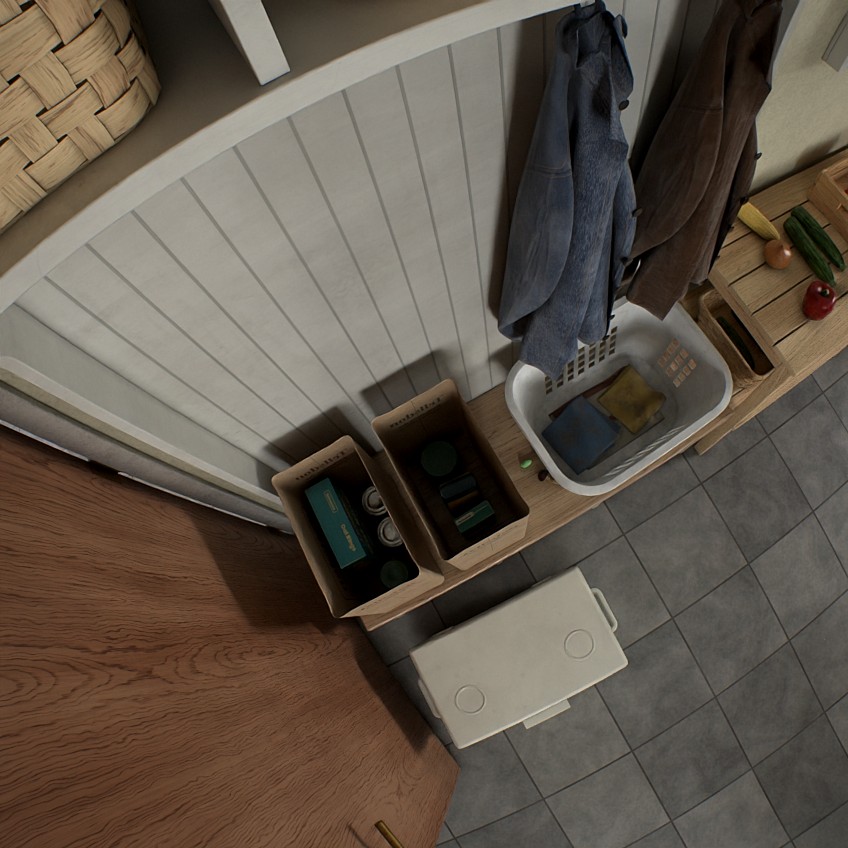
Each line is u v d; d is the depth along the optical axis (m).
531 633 1.407
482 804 1.575
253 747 0.755
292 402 1.059
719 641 1.626
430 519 1.298
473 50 0.551
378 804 0.958
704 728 1.540
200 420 0.946
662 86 0.734
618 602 1.726
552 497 1.414
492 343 1.278
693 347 1.274
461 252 0.905
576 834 1.490
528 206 0.714
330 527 1.175
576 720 1.626
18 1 0.149
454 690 1.388
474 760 1.630
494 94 0.627
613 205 0.725
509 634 1.414
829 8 0.715
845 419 1.769
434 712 1.483
